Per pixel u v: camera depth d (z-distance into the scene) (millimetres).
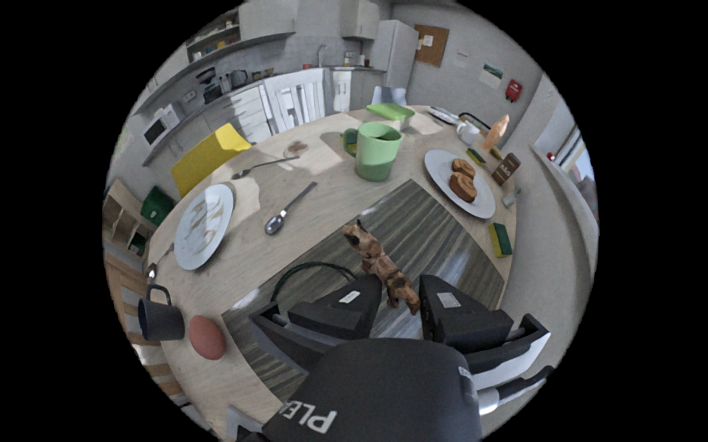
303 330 53
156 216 676
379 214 243
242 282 176
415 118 509
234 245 202
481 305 51
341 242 216
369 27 638
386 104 397
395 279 101
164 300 114
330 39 828
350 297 85
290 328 53
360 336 55
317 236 219
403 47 885
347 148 275
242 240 207
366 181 278
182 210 227
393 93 756
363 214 241
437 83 1265
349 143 306
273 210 237
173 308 106
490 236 238
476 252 217
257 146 341
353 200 254
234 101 682
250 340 136
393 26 549
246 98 760
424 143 385
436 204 263
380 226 232
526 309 97
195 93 456
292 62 947
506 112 741
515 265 200
